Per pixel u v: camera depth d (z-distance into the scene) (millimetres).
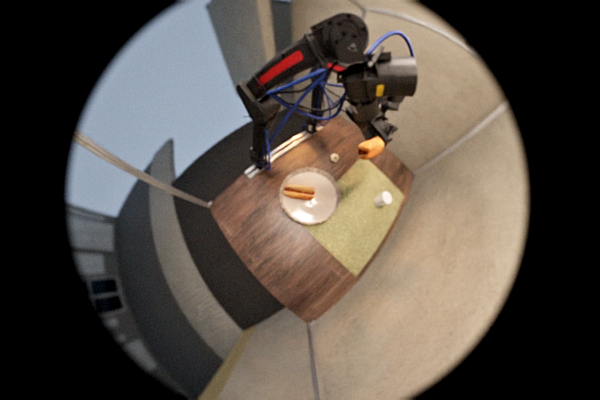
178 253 1149
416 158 1055
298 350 334
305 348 333
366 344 200
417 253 403
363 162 617
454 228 256
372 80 87
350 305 490
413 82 57
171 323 673
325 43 66
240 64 1368
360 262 436
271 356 336
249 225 505
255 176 592
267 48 841
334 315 493
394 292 345
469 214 194
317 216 506
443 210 386
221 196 556
